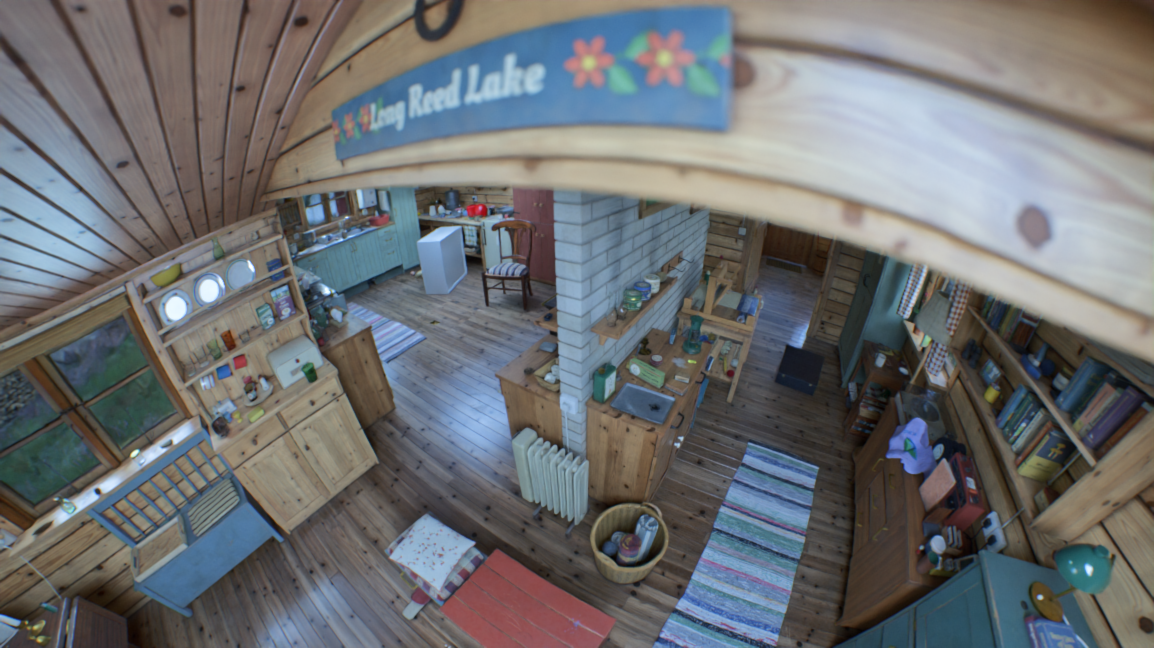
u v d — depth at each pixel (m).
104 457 0.769
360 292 4.933
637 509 1.774
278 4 0.296
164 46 0.213
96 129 0.227
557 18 0.298
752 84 0.246
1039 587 0.342
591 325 1.550
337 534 1.738
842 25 0.170
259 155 0.819
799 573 1.537
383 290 4.951
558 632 1.105
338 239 4.381
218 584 1.172
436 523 1.449
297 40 0.418
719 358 3.057
